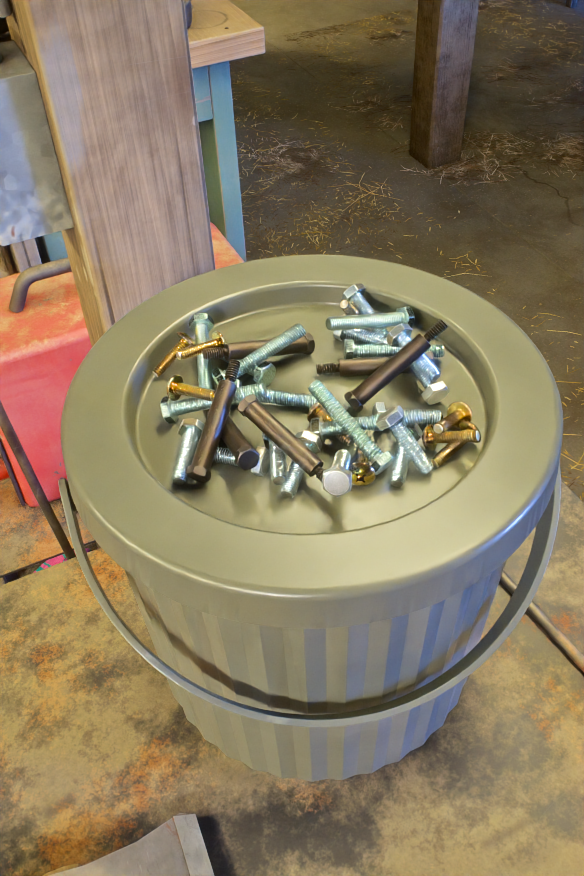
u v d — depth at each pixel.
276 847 0.516
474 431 0.406
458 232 2.573
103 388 0.444
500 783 0.539
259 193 2.780
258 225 2.634
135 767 0.554
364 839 0.517
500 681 0.589
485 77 3.376
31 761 0.559
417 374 0.447
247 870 0.507
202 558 0.363
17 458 0.704
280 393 0.445
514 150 2.930
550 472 0.394
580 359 2.135
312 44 3.683
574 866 0.503
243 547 0.367
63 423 0.427
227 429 0.416
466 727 0.566
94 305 0.601
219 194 1.506
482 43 3.628
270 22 3.889
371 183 2.803
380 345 0.468
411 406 0.447
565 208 2.651
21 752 0.564
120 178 0.534
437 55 2.590
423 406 0.447
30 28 0.458
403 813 0.528
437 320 0.481
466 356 0.468
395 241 2.549
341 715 0.439
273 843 0.518
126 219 0.554
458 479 0.410
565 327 2.228
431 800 0.533
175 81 0.510
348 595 0.350
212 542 0.369
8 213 0.533
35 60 0.475
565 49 3.552
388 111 3.185
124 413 0.431
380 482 0.410
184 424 0.423
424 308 0.486
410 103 3.228
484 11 3.897
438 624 0.420
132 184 0.540
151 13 0.479
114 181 0.533
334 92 3.323
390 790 0.538
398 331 0.446
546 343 2.184
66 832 0.526
